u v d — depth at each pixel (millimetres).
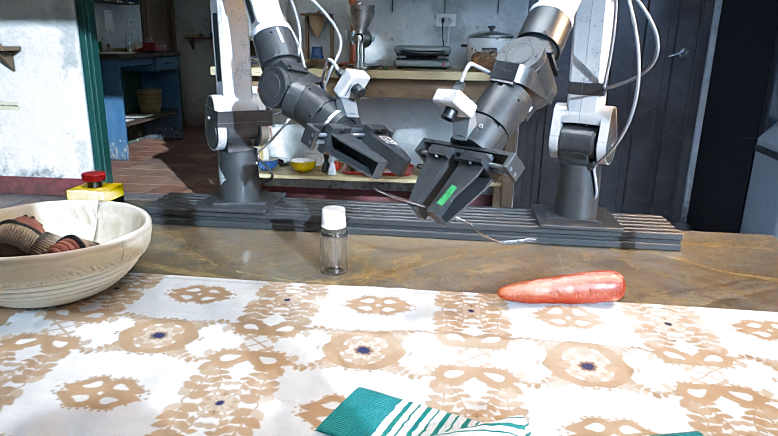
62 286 680
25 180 4049
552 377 592
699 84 3491
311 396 554
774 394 569
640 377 595
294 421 518
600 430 512
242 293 774
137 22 6064
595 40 908
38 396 546
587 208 980
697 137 3554
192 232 1014
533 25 742
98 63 3902
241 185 1040
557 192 1002
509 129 704
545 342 646
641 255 941
